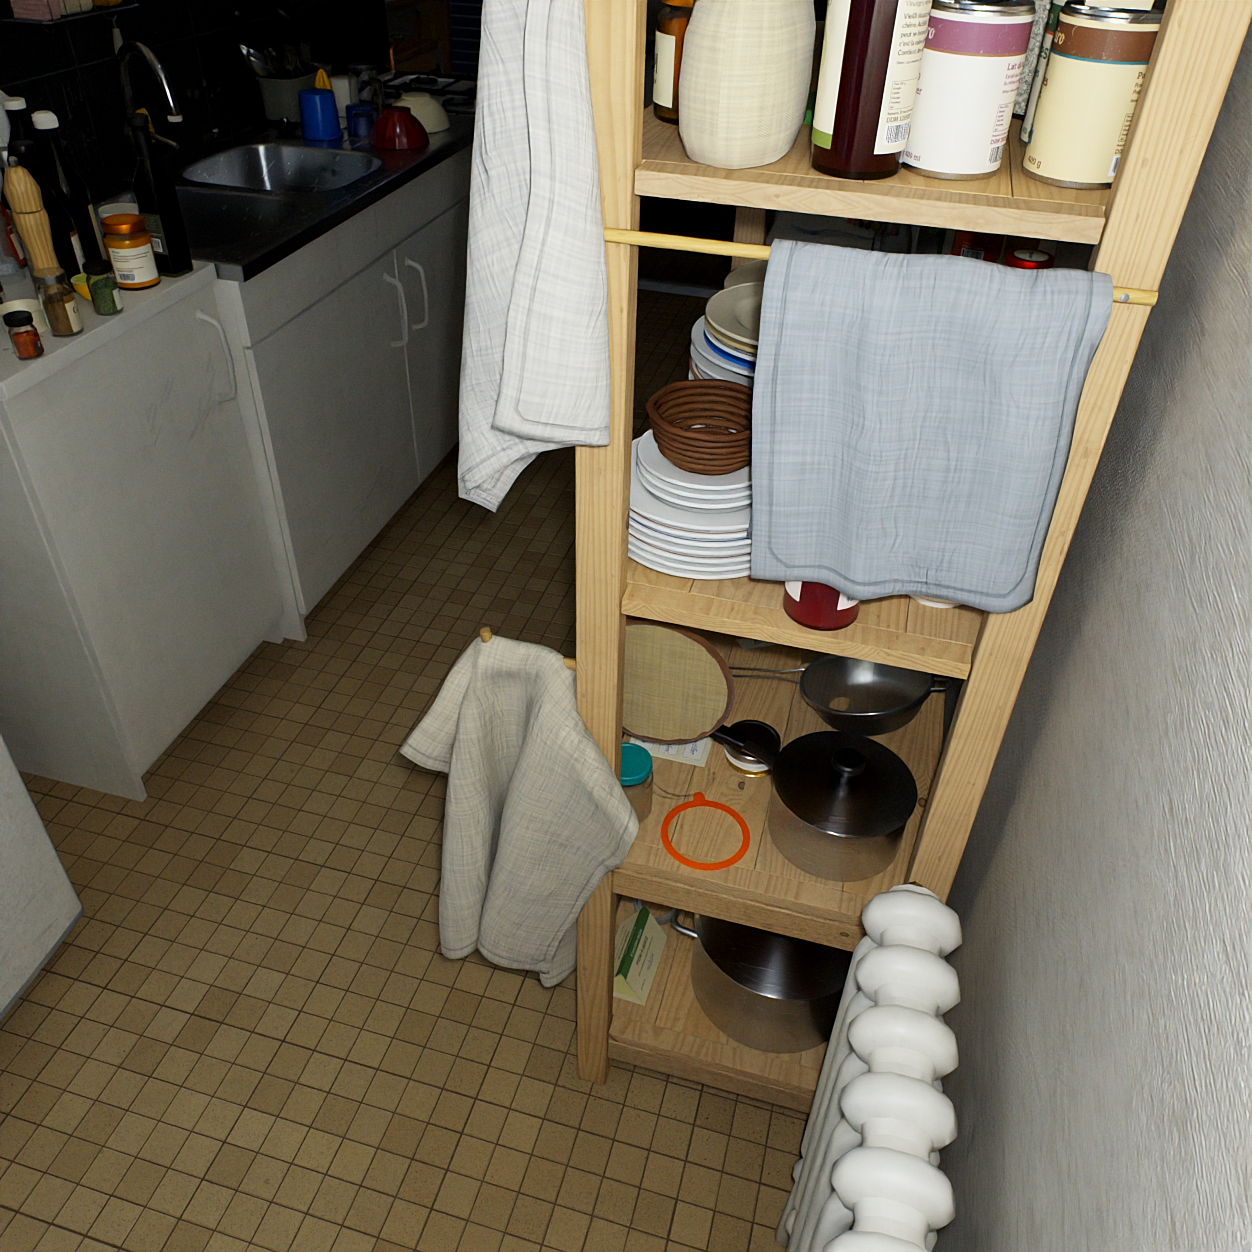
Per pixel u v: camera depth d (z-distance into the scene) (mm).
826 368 773
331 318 2155
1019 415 738
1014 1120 778
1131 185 671
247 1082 1527
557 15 672
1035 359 713
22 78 1985
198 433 1876
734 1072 1425
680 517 972
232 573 2062
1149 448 761
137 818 1919
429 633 2370
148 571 1813
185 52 2397
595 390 817
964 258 718
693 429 1044
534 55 680
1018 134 871
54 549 1598
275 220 2160
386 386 2450
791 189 732
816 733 1270
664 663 1194
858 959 985
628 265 795
